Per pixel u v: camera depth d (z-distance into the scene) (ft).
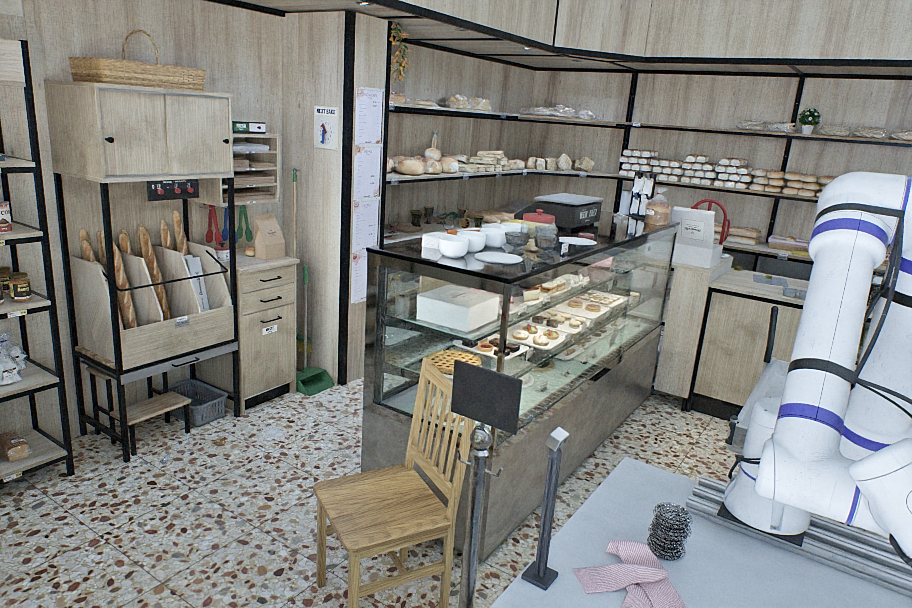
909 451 2.835
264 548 8.841
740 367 13.314
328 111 12.818
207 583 8.129
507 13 14.508
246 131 11.779
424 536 7.241
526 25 15.301
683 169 19.257
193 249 12.080
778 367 10.239
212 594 7.954
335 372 14.236
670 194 20.377
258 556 8.677
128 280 11.018
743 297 13.003
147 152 9.908
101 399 11.602
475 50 17.957
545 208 11.378
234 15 12.171
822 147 17.809
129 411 10.998
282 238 12.828
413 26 13.907
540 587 4.399
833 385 3.483
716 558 4.853
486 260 8.355
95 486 9.950
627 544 4.776
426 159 15.788
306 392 13.583
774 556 4.925
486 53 18.568
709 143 19.435
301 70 13.054
